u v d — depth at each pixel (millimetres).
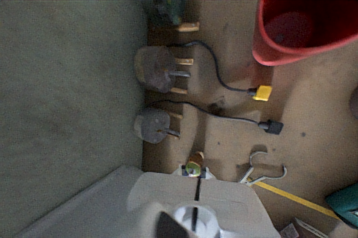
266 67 180
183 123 277
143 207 65
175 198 141
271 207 233
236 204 136
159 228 61
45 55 133
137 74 197
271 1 126
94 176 239
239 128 222
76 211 201
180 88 256
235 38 188
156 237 56
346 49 141
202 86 233
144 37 259
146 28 257
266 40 106
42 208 172
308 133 178
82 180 217
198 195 134
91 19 163
